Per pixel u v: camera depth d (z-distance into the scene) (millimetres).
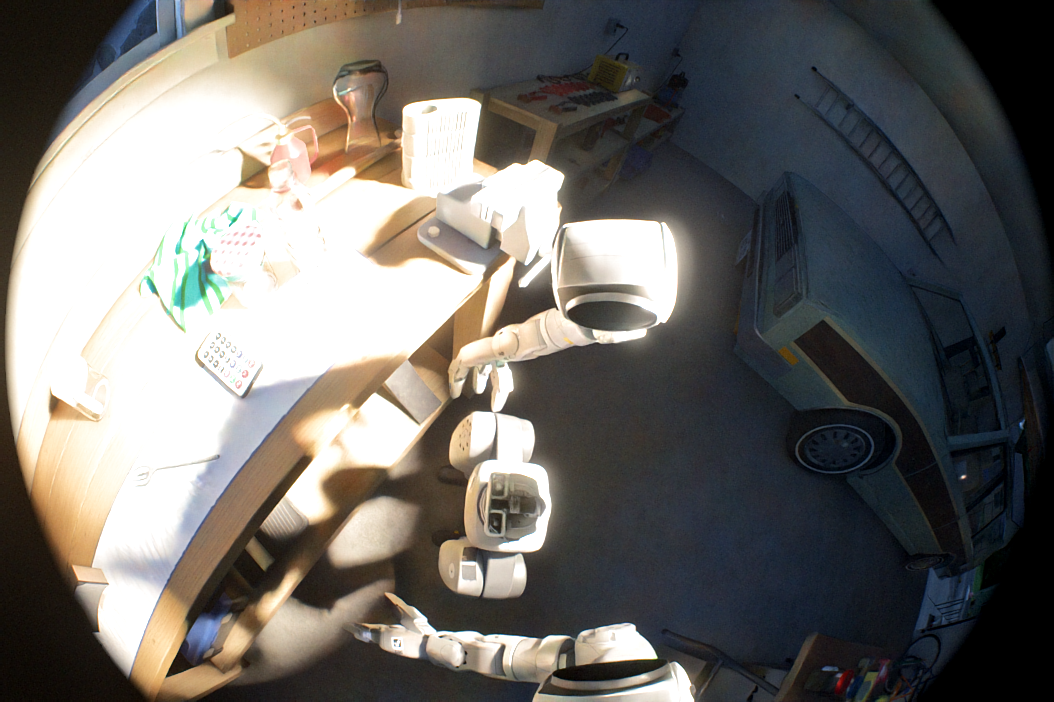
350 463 877
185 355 304
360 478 864
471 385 1153
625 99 1272
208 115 306
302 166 474
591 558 1070
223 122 350
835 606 1014
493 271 520
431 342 1349
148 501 188
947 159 902
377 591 846
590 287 176
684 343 1662
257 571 605
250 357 330
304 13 301
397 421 978
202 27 137
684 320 1743
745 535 1211
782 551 1190
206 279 358
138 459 205
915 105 895
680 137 3016
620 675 95
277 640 600
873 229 2139
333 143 581
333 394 352
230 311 356
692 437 1408
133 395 238
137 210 262
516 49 928
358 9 387
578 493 1188
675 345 1640
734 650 894
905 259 1977
